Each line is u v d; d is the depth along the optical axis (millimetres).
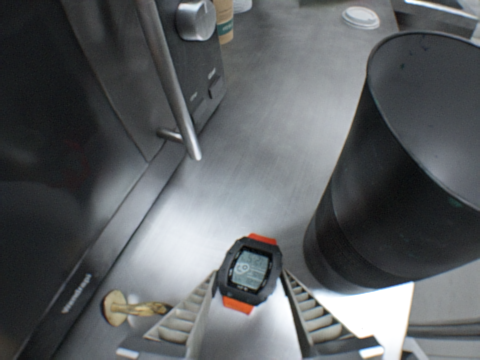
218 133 326
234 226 231
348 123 309
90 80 158
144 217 246
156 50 146
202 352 141
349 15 506
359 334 133
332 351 57
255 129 324
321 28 502
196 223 238
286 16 560
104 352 136
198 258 209
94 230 178
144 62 195
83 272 159
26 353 95
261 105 355
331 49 440
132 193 210
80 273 156
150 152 226
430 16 653
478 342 391
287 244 210
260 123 330
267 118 335
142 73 196
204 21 224
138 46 185
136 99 196
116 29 161
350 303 156
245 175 275
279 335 146
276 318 158
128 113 190
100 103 181
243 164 286
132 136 200
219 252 212
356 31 481
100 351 136
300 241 210
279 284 182
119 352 58
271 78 397
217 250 214
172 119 250
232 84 397
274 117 335
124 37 169
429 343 482
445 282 639
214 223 236
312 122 319
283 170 273
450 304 563
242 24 550
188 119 193
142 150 214
